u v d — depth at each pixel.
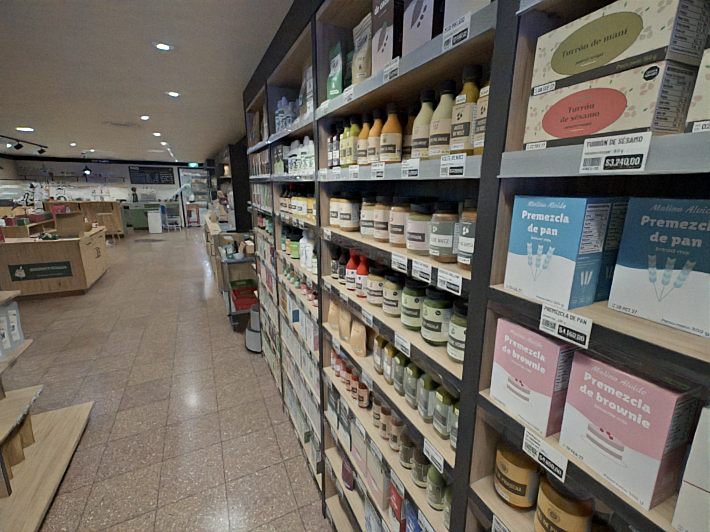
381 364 0.981
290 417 2.123
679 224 0.378
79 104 3.047
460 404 0.630
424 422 0.798
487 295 0.545
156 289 4.957
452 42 0.556
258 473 1.839
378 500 1.040
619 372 0.395
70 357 3.049
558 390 0.474
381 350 0.970
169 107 3.081
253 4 1.292
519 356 0.512
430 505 0.807
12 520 1.500
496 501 0.608
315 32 1.107
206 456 1.953
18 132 4.974
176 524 1.576
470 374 0.597
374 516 1.085
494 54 0.488
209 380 2.690
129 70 2.084
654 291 0.404
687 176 0.568
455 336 0.665
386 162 0.843
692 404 0.369
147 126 4.165
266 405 2.391
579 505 0.490
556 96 0.427
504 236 0.534
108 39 1.641
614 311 0.440
